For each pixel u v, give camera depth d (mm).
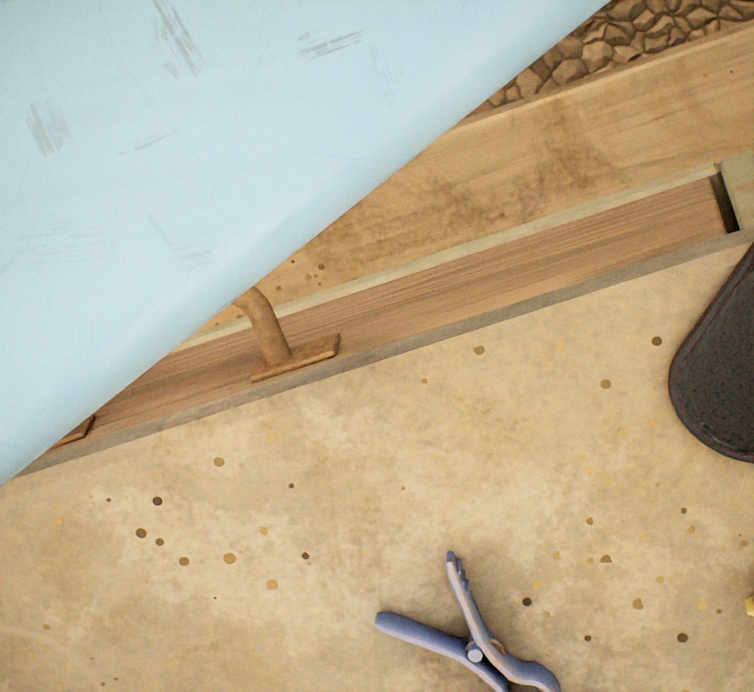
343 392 637
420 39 235
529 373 631
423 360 633
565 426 636
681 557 649
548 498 645
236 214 244
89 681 679
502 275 777
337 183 243
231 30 236
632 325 623
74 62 238
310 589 662
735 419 625
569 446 639
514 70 240
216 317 1208
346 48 236
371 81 237
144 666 676
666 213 775
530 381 632
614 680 666
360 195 247
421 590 659
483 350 629
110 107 240
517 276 769
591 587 655
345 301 820
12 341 251
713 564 649
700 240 731
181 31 236
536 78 1387
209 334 847
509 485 644
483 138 1160
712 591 653
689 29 1368
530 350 628
